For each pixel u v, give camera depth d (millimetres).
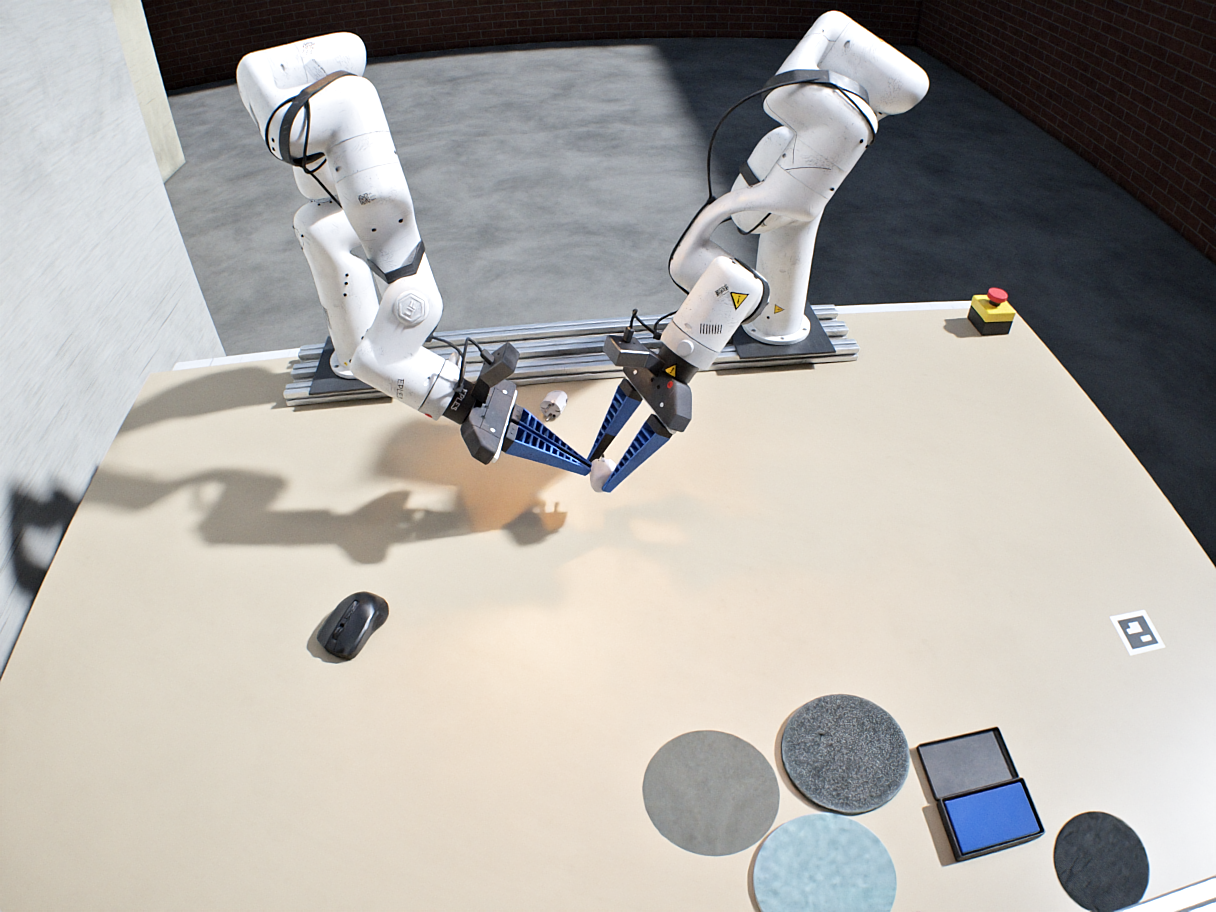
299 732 824
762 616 944
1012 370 1326
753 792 770
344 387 1258
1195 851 659
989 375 1314
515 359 910
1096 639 886
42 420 1302
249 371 1366
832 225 3365
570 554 1027
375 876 700
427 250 3239
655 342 1350
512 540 1047
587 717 844
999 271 3065
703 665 893
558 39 6260
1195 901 185
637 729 832
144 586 981
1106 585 950
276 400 1296
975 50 5360
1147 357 2594
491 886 697
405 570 1008
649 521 1069
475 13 6036
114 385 1576
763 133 4314
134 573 998
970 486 1105
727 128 4378
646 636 926
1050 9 4264
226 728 822
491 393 977
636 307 2839
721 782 780
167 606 956
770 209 909
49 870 665
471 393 934
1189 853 658
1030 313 2812
